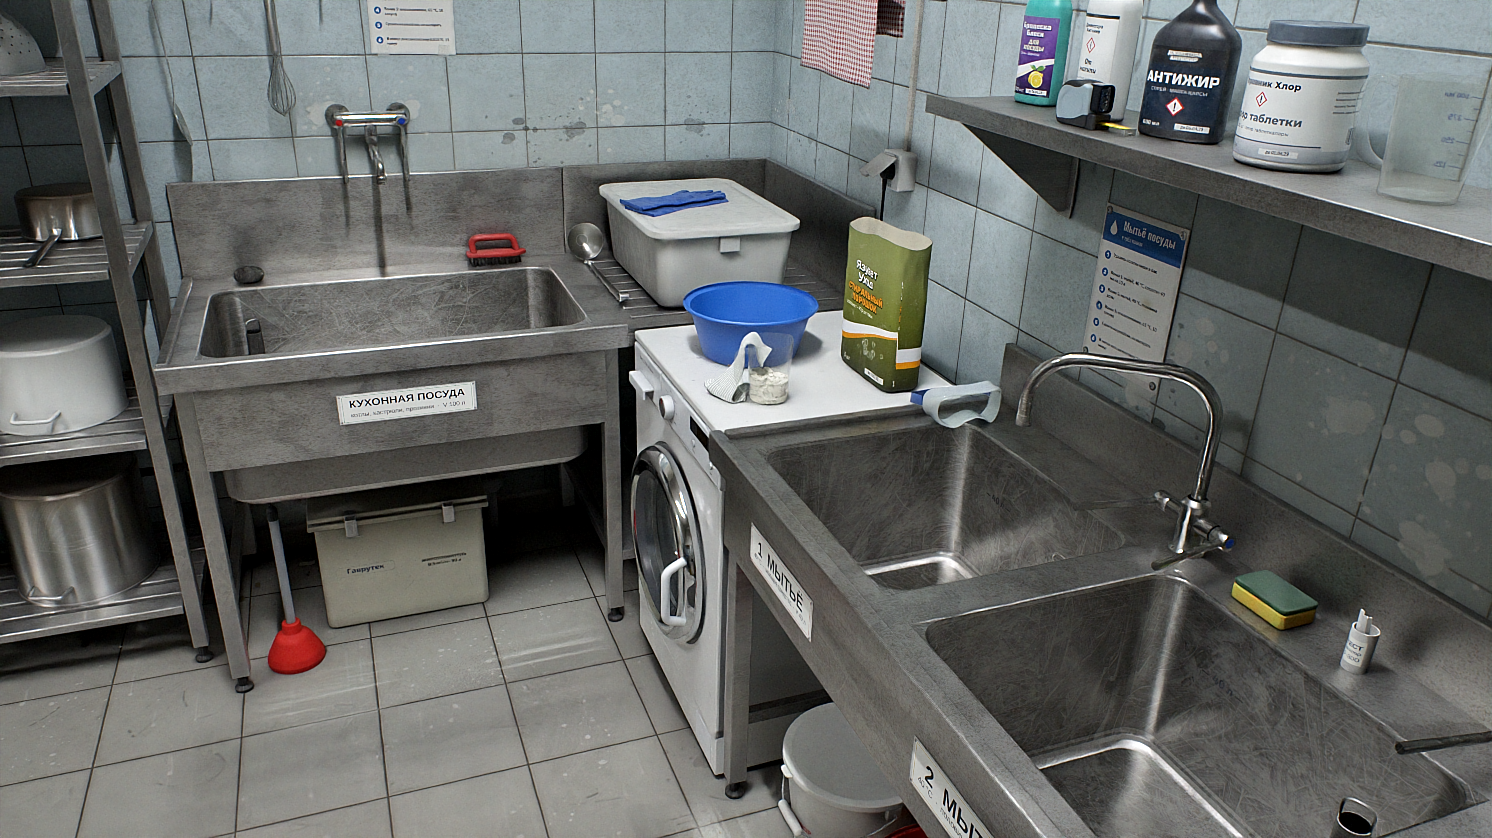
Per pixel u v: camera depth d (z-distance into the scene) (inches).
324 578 108.54
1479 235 40.11
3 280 86.58
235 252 109.35
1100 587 61.44
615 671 106.09
